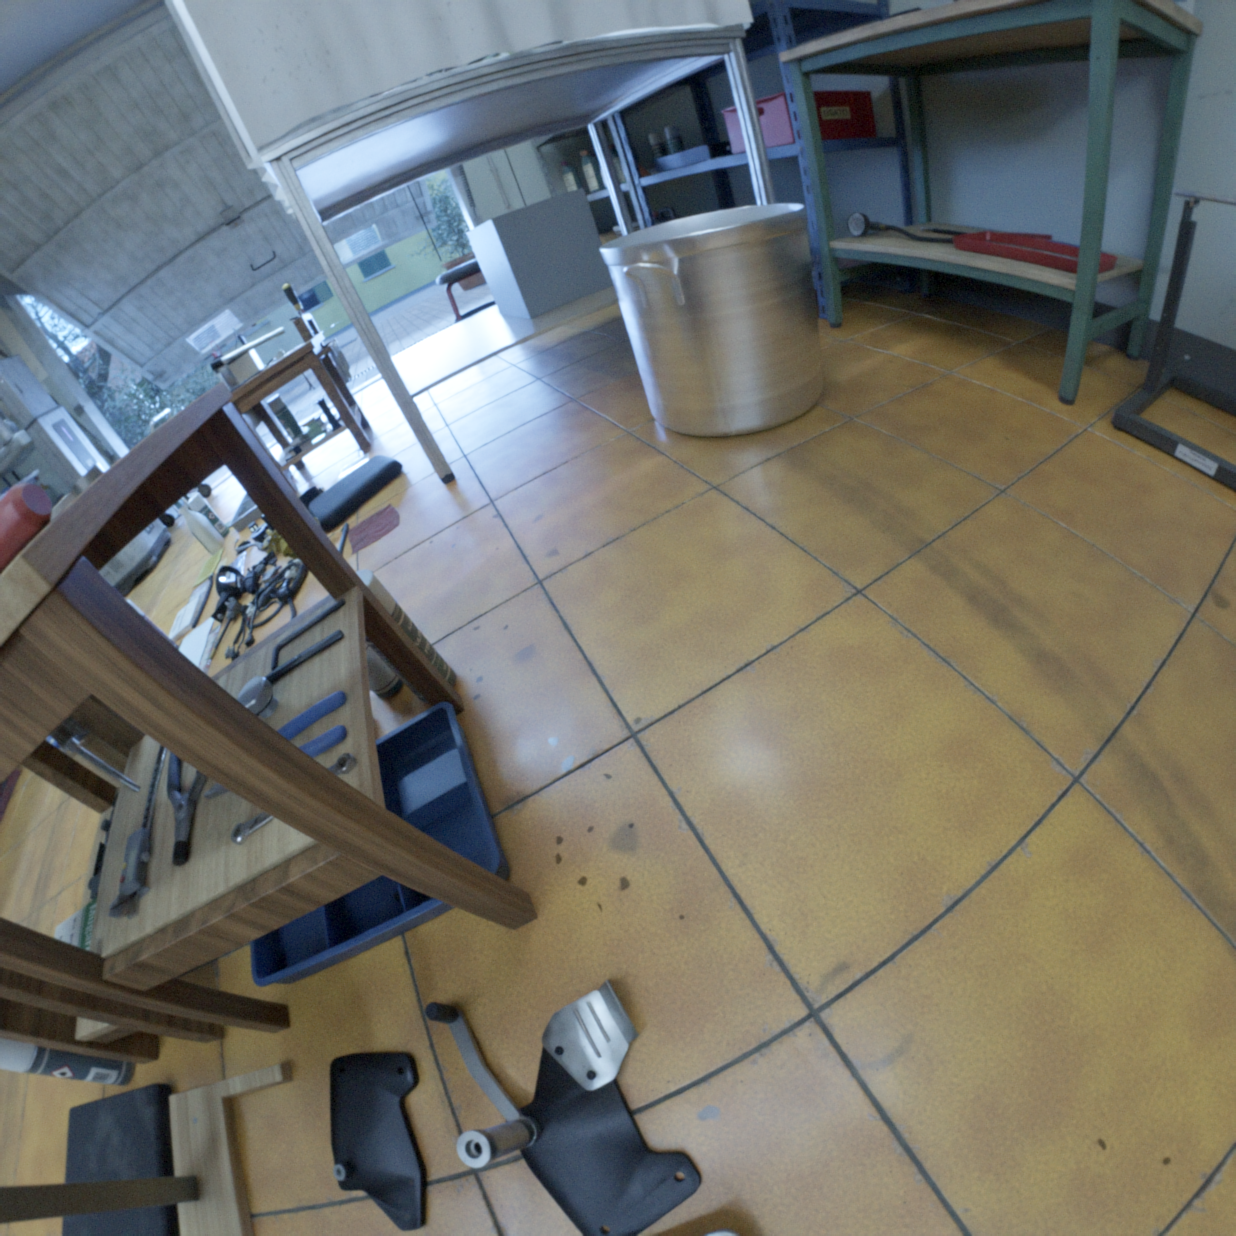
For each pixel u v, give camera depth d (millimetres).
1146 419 642
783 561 668
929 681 489
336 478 1528
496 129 1106
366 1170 288
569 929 433
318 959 415
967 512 628
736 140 1094
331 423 1551
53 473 1796
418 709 682
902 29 471
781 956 367
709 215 869
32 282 1307
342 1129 318
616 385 1277
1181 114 362
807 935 372
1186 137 392
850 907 376
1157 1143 152
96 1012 276
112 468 165
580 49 643
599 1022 357
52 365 1509
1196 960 220
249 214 1966
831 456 799
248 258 2268
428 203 2705
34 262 1236
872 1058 289
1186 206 374
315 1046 390
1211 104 318
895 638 537
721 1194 247
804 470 792
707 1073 320
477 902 375
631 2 582
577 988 393
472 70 606
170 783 353
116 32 772
